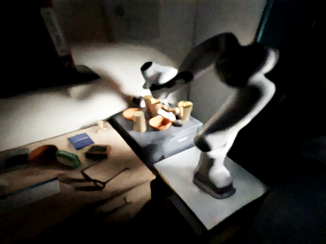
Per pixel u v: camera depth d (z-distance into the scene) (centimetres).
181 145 118.1
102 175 87.5
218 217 83.8
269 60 58.0
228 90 117.5
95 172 89.0
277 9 87.9
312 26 103.4
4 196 80.3
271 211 146.0
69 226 79.0
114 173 88.3
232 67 53.4
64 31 87.9
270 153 196.5
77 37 91.5
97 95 112.8
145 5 92.9
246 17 93.4
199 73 72.1
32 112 100.0
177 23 114.1
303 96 203.0
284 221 140.3
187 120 118.4
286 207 148.8
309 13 101.7
